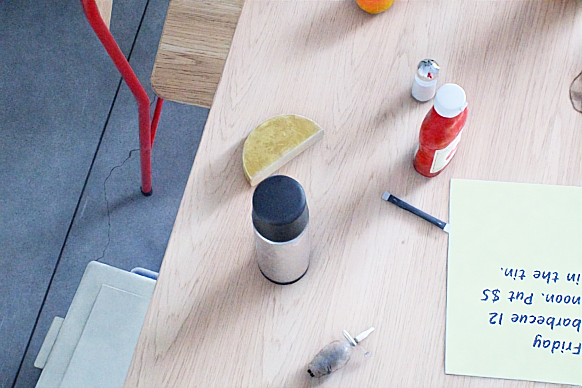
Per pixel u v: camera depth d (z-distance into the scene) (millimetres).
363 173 1699
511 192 1682
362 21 1793
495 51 1768
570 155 1702
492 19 1788
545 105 1733
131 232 2457
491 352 1596
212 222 1676
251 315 1624
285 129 1698
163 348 1609
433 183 1691
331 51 1775
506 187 1685
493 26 1784
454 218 1669
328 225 1671
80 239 2454
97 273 2137
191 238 1668
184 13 2130
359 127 1727
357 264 1648
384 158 1707
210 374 1594
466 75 1754
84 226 2464
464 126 1723
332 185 1693
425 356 1597
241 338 1612
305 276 1643
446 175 1695
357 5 1803
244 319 1622
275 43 1782
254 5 1807
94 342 2085
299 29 1790
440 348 1601
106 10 1849
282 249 1478
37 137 2543
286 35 1787
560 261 1642
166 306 1631
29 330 2383
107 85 2586
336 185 1693
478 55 1766
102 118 2557
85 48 2622
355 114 1735
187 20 2125
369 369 1592
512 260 1644
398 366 1593
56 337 2101
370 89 1750
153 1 2663
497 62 1761
